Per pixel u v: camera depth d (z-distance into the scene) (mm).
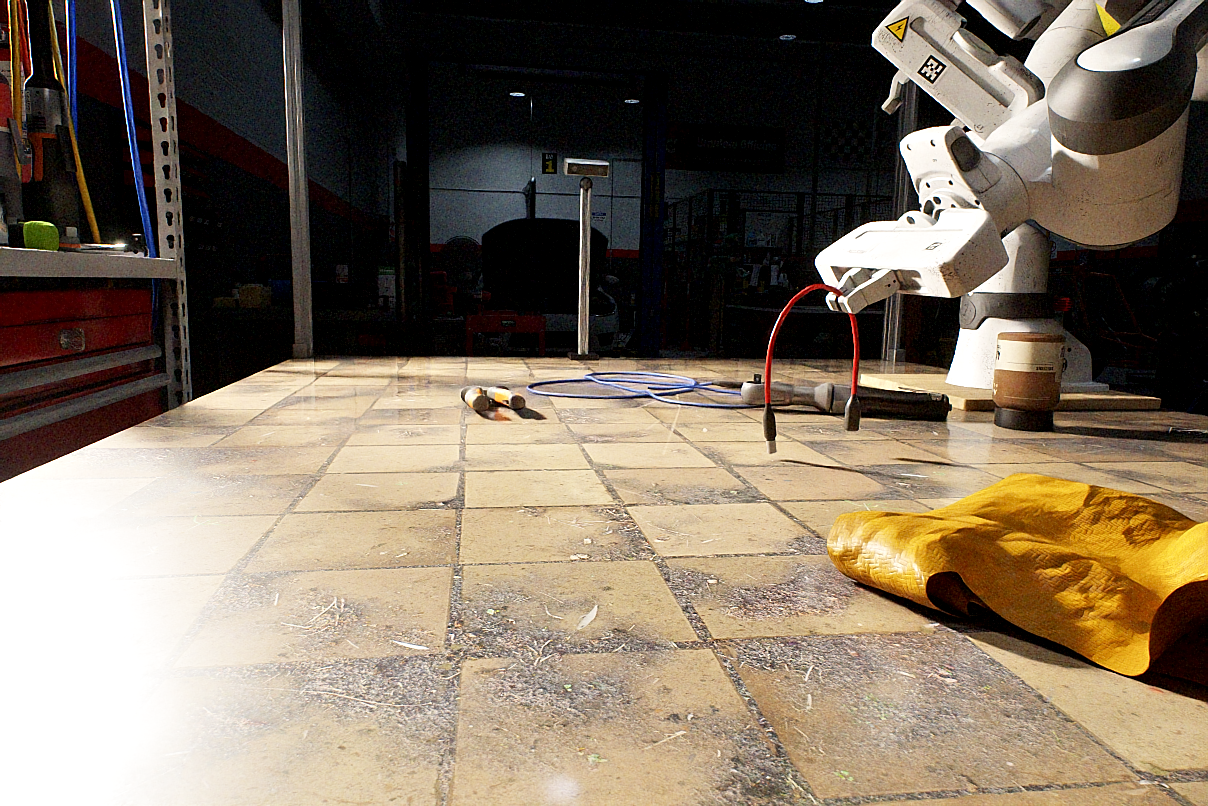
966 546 416
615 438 841
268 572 440
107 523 521
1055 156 715
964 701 319
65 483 617
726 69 16239
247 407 986
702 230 13208
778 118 16542
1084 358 1216
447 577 438
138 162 1366
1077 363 1213
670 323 13754
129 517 534
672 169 16350
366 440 802
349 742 281
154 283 1394
